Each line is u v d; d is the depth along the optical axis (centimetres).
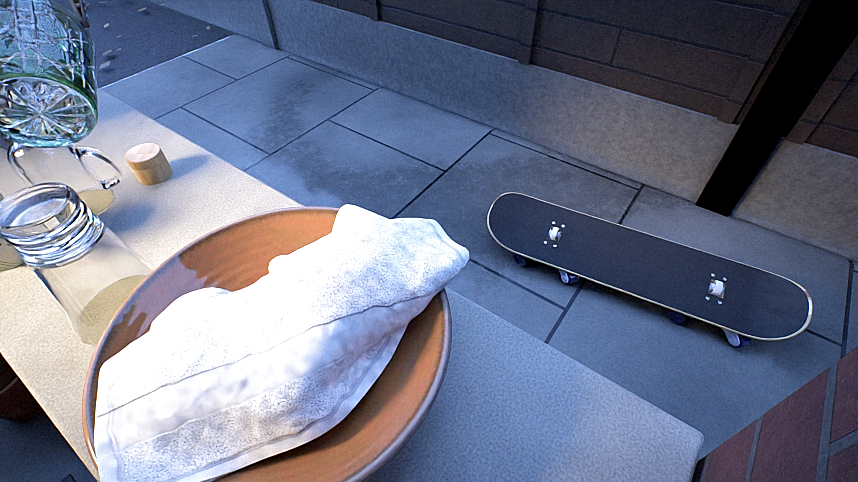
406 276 34.8
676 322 112.6
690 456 35.0
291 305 32.8
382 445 29.2
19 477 89.3
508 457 35.1
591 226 124.0
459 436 36.3
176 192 58.1
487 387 39.1
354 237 35.9
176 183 59.4
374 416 32.8
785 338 101.1
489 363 40.7
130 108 73.1
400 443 28.8
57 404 38.5
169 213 55.3
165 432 29.4
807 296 103.6
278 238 44.1
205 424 29.7
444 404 38.1
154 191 58.3
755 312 106.4
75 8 35.7
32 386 39.7
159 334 31.9
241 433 30.2
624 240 120.5
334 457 30.4
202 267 41.3
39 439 94.4
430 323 36.2
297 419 30.0
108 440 28.9
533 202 130.4
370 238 36.1
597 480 33.9
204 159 63.0
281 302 33.1
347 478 27.5
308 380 30.3
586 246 121.1
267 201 56.6
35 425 96.5
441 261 36.3
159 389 29.8
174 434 29.5
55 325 44.1
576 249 121.1
